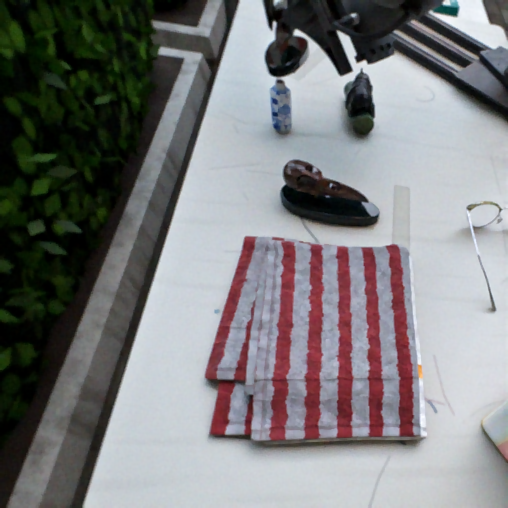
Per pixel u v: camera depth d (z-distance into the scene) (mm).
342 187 562
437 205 650
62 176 649
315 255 512
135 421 404
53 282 692
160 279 489
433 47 902
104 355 722
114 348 749
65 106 698
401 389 442
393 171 671
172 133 1003
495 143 769
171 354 445
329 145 674
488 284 552
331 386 430
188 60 1164
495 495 435
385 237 593
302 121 692
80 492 684
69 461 633
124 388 418
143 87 978
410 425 434
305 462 415
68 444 633
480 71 845
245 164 614
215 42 1295
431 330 526
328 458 421
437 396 481
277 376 423
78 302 735
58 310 655
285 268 493
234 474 397
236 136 642
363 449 433
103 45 764
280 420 416
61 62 651
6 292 568
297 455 417
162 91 1070
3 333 572
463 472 441
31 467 597
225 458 403
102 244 805
